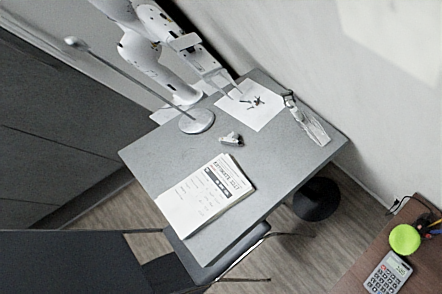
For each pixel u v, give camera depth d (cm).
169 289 113.3
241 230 54.5
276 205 58.3
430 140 34.4
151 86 108.5
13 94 84.0
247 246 77.1
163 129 67.0
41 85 87.6
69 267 50.0
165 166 61.7
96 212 130.2
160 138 65.6
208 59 61.0
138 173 60.7
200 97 77.5
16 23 72.2
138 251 121.4
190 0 76.4
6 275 42.0
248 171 61.4
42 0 73.2
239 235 54.1
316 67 43.8
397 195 85.8
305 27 34.5
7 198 99.7
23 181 100.2
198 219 54.1
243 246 76.1
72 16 79.4
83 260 53.1
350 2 23.4
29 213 108.5
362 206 134.0
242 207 57.0
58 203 114.6
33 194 105.4
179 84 71.2
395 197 90.0
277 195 58.5
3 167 93.3
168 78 67.9
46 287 44.7
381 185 93.2
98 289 50.7
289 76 62.7
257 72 77.8
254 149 64.4
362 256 52.4
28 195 104.3
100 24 85.2
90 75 91.4
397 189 77.6
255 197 58.2
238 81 75.8
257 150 64.3
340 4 24.7
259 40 56.3
